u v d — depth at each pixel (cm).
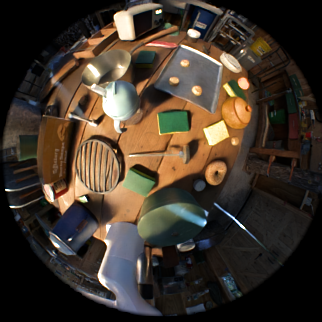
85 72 12.2
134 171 22.9
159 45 18.6
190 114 24.6
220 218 128.9
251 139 114.7
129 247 18.0
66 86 19.0
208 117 25.3
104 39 13.2
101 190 24.5
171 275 81.7
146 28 12.9
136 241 21.9
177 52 20.2
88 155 21.1
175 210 18.3
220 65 22.1
